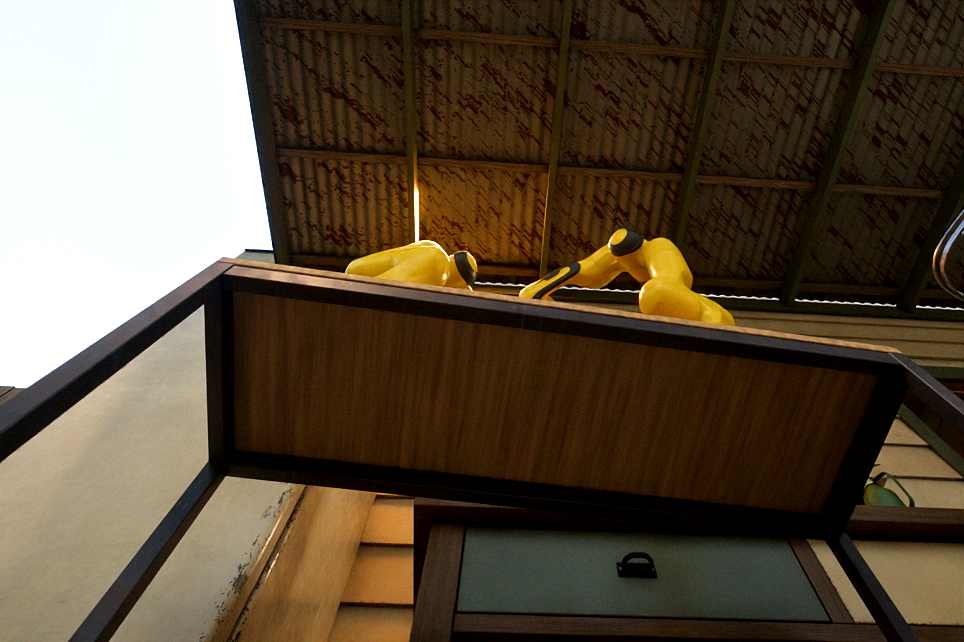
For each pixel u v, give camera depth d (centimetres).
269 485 84.6
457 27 233.4
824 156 260.4
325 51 237.2
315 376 67.9
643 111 249.8
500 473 73.3
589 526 88.1
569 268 144.0
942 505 159.1
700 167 262.4
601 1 228.6
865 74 229.8
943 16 234.0
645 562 82.7
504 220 274.1
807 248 266.7
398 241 278.8
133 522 76.6
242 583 69.6
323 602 102.6
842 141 242.8
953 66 243.1
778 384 69.7
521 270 281.1
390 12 230.5
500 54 238.3
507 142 256.4
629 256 131.7
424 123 250.6
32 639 61.2
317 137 253.5
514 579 78.5
